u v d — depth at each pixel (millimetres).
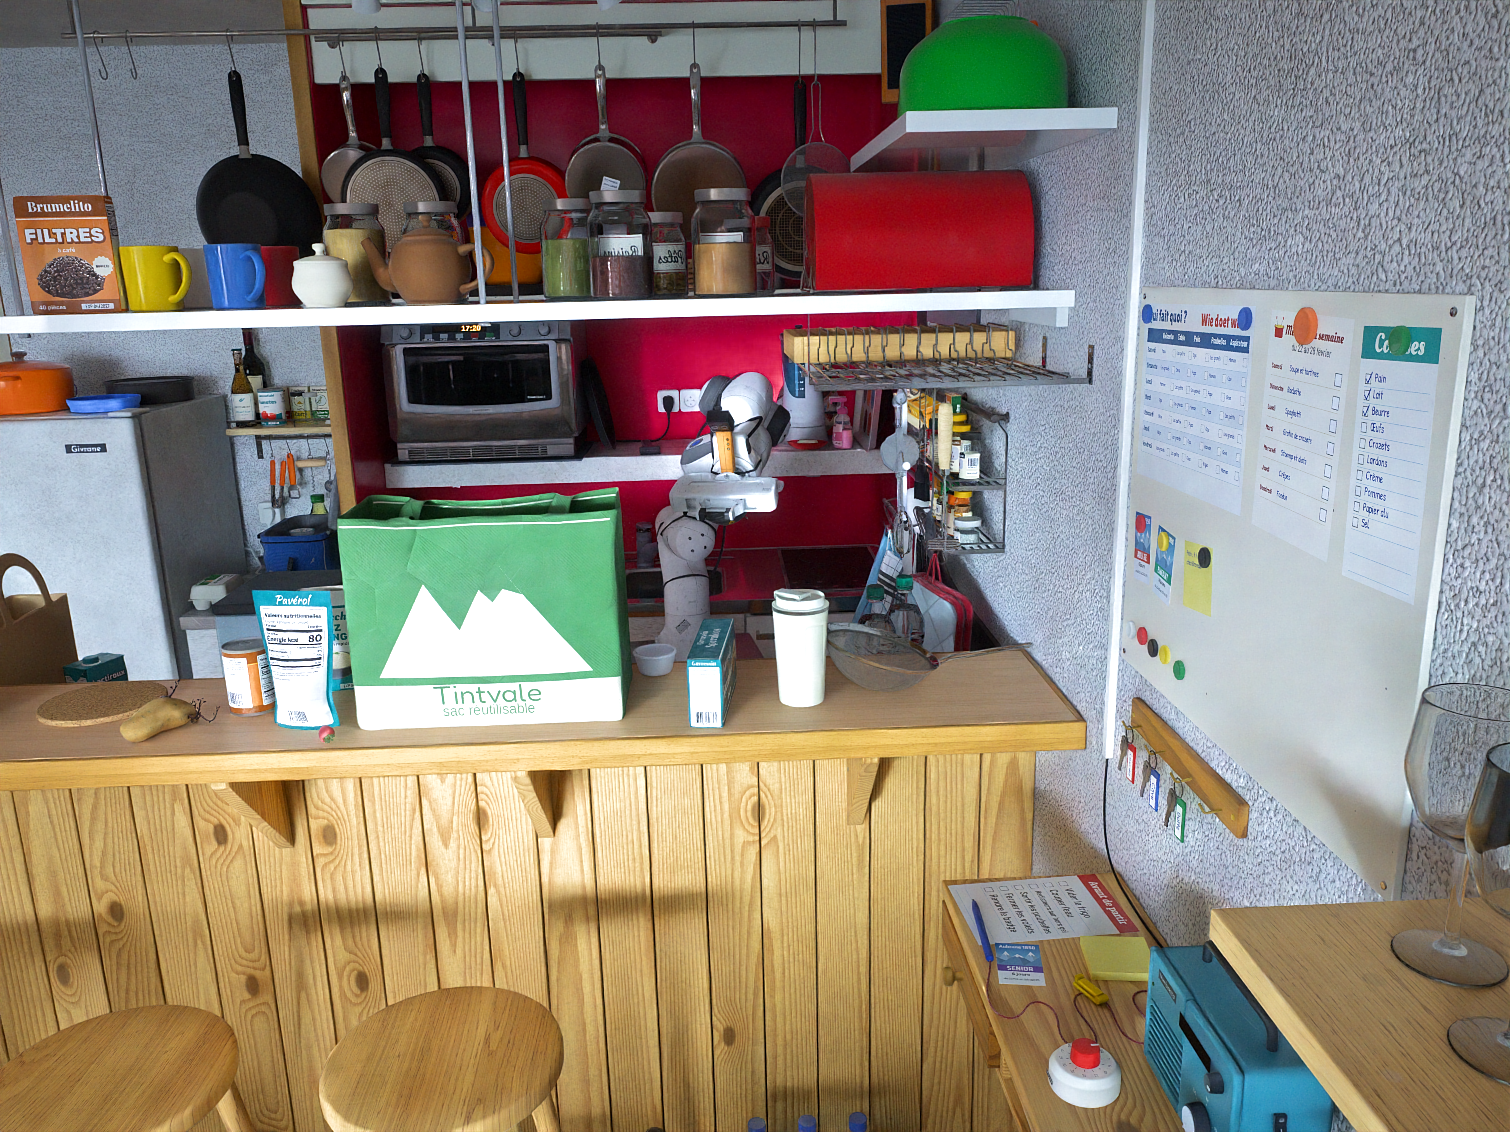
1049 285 1870
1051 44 1596
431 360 3215
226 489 3589
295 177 2807
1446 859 886
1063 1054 1209
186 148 3443
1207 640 1286
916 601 2422
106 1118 1472
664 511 2813
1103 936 1454
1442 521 867
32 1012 2080
